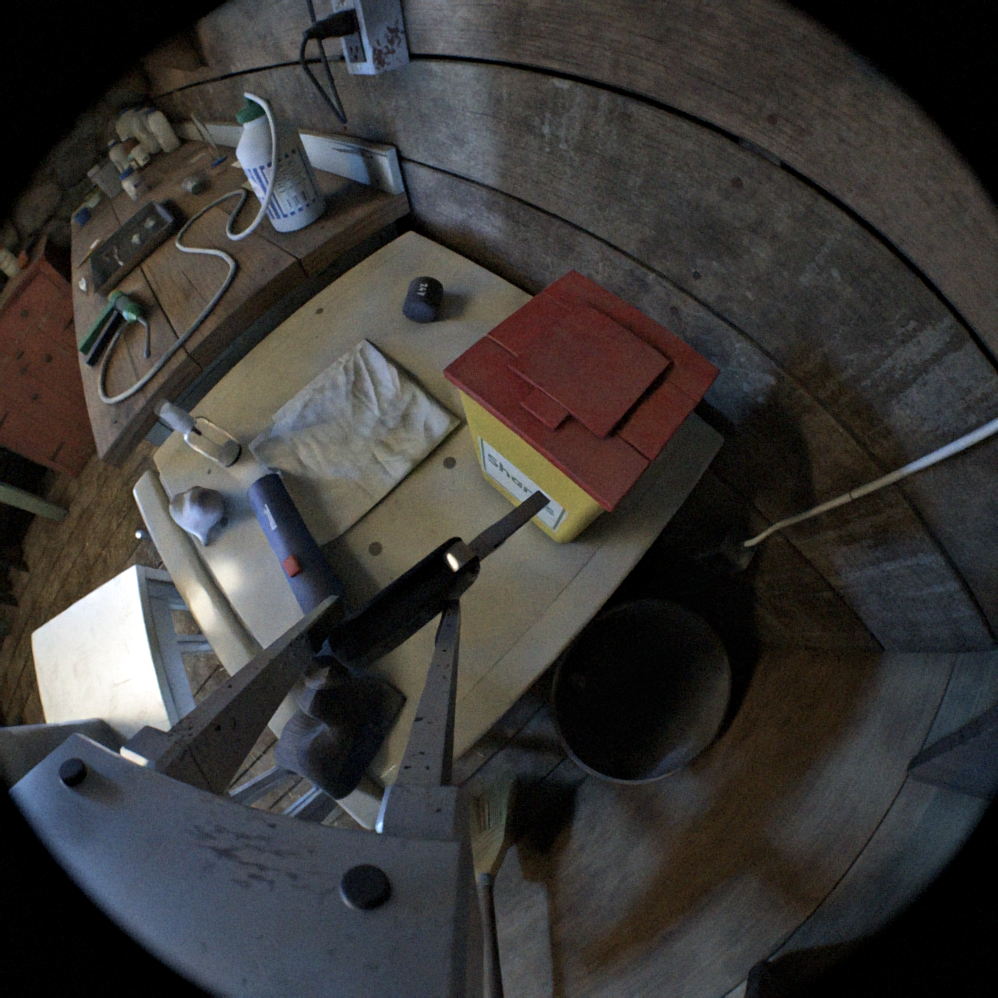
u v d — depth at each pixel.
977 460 0.172
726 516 0.557
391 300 0.454
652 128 0.207
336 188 0.481
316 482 0.377
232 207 0.495
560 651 0.335
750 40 0.099
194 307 0.412
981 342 0.161
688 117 0.234
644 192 0.267
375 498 0.371
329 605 0.146
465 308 0.446
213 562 0.358
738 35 0.101
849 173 0.131
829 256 0.191
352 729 0.304
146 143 0.704
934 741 0.232
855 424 0.273
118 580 0.332
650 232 0.299
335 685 0.287
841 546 0.386
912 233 0.124
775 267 0.235
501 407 0.204
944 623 0.281
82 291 0.480
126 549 1.216
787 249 0.215
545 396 0.202
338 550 0.362
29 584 1.146
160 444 0.453
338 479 0.379
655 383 0.209
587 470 0.194
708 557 0.587
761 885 0.290
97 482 1.313
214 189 0.536
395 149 0.393
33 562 1.183
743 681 0.754
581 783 0.992
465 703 0.321
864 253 0.166
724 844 0.413
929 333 0.160
